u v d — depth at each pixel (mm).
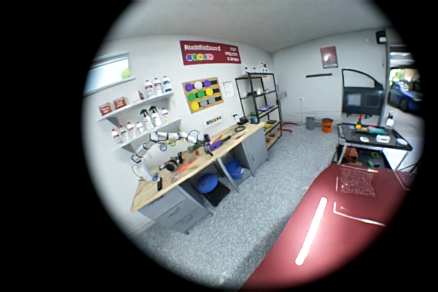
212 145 1005
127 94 524
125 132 481
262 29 1272
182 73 1004
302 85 2463
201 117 1319
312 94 2371
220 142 1074
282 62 2532
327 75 1856
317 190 395
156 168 774
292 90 2747
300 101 2719
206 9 589
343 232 150
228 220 833
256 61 2117
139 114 663
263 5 692
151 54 631
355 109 1483
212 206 1036
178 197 610
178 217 563
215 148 1026
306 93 2483
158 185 505
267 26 1187
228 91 1640
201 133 1338
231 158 1833
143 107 694
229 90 1653
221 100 1544
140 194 399
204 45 1134
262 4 673
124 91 490
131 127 530
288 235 230
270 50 2407
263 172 1580
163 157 901
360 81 1341
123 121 516
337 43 1327
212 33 1095
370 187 246
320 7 617
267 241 552
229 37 1360
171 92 789
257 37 1554
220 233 665
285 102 3098
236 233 669
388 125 430
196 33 953
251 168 1448
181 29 740
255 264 340
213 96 1422
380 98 987
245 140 1287
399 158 559
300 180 1222
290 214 793
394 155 666
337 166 492
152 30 496
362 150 787
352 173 387
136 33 383
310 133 2380
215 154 946
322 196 349
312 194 384
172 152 1002
